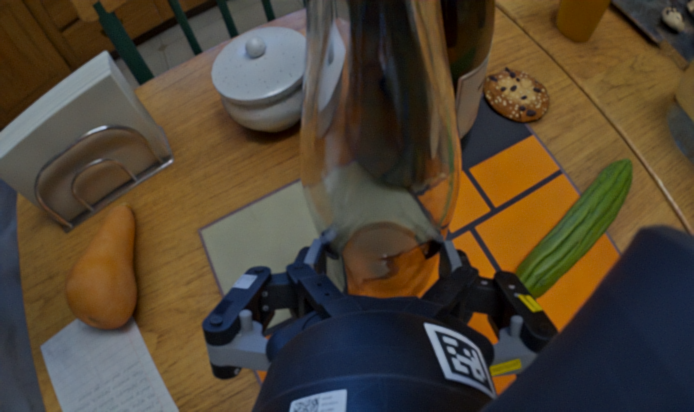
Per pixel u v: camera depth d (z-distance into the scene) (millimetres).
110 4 396
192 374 298
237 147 388
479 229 328
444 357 96
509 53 413
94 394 292
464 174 351
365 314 112
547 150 354
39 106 276
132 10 1381
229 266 334
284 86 323
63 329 320
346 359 93
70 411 284
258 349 147
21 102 1370
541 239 319
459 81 247
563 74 396
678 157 340
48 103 275
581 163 348
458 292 164
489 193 341
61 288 339
